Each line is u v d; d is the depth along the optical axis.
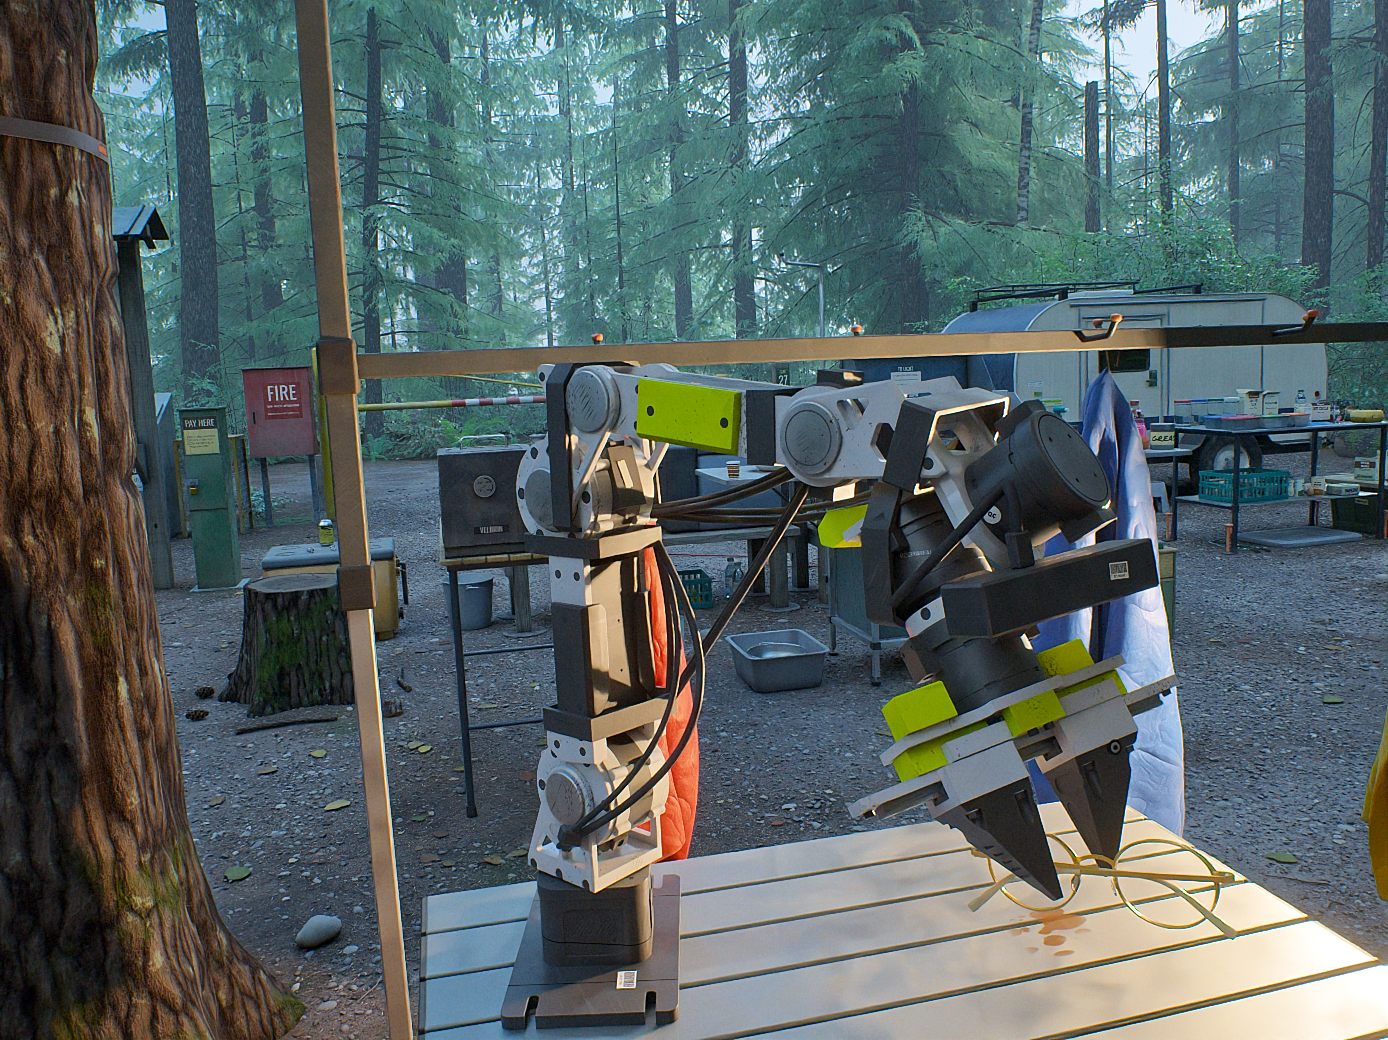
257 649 3.924
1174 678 0.591
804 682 3.919
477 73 34.132
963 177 17.679
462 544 2.768
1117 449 1.453
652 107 28.711
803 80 17.446
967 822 0.540
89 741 1.561
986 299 8.942
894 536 0.583
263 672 3.892
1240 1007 0.735
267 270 22.456
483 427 21.227
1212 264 12.429
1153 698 0.589
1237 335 1.420
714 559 6.722
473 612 5.045
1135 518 1.431
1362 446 10.924
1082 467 0.549
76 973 1.546
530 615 4.947
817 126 17.483
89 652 1.562
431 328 34.246
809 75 17.412
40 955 1.513
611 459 0.753
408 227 17.236
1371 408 12.065
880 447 0.613
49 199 1.491
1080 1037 0.713
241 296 22.181
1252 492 6.252
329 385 1.144
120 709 1.597
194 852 1.833
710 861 1.001
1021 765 0.543
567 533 0.764
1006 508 0.546
